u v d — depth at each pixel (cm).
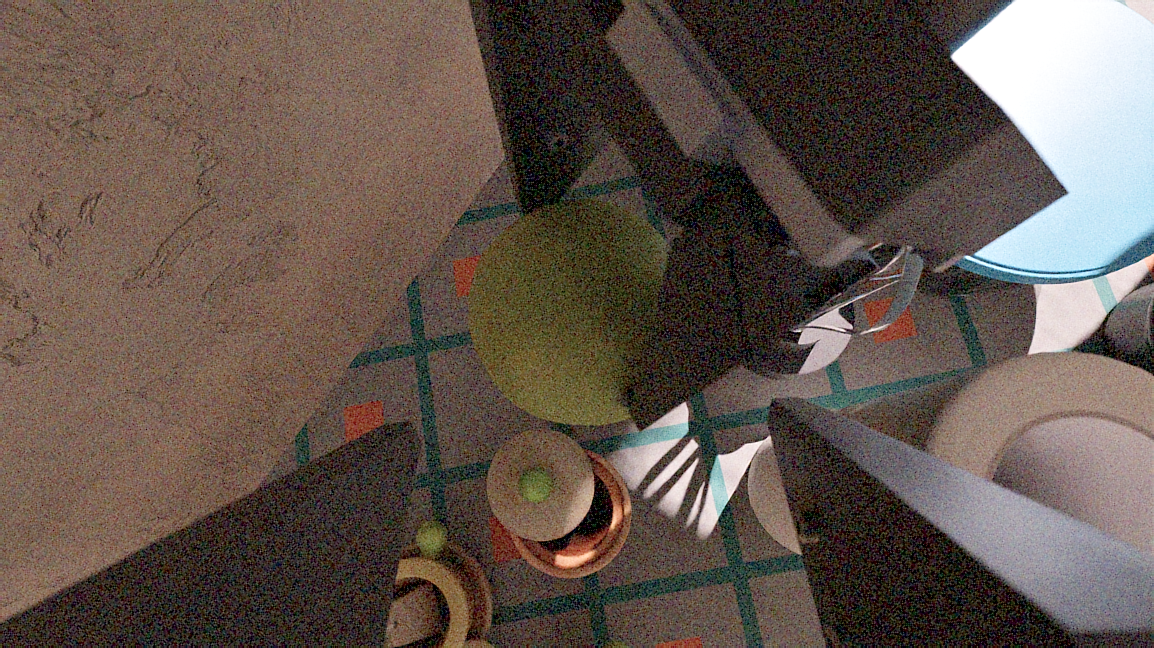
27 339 29.1
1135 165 26.1
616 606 31.2
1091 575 5.9
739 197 7.9
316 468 11.6
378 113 41.2
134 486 41.2
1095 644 5.0
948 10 8.2
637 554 31.7
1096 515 15.1
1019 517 7.3
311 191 39.9
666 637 30.6
